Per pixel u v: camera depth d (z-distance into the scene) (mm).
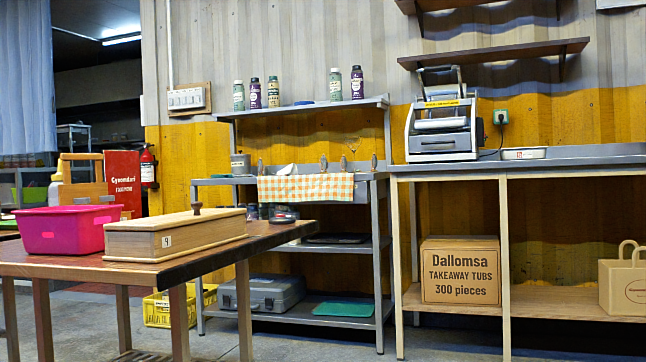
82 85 6243
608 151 2193
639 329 2188
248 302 1158
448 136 2018
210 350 2320
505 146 2410
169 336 2541
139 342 2461
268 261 2917
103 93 6115
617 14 2205
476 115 2203
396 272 2093
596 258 2246
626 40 2196
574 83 2268
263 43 2867
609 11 2217
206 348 2348
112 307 3141
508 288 1928
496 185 2432
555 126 2323
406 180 2064
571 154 2250
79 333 2629
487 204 2428
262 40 2874
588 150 2223
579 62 2245
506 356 1940
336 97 2505
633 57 2178
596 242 2244
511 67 2373
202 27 2990
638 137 2181
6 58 3824
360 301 2582
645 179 2168
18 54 3787
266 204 2735
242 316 1149
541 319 2343
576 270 2301
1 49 3813
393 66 2599
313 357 2186
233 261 881
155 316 2679
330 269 2736
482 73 2413
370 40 2602
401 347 2097
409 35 2526
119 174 1377
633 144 2154
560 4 2168
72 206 986
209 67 3000
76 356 2286
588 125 2238
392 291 2554
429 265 2093
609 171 1784
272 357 2205
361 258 2692
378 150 2616
